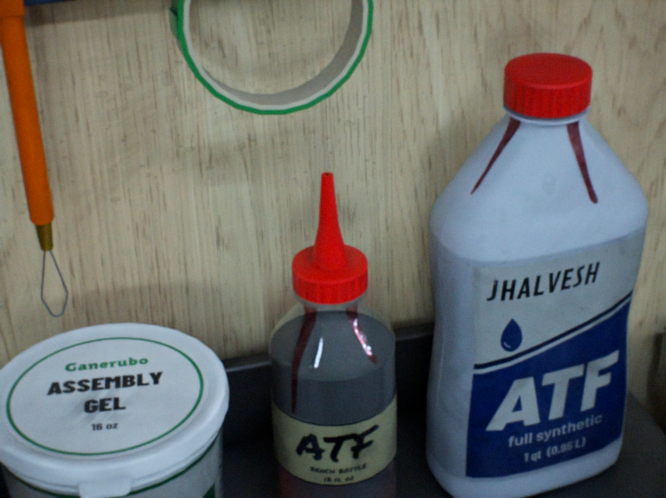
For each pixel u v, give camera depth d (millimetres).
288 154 649
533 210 577
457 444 640
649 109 696
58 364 590
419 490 669
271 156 647
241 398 692
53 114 605
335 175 663
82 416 556
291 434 615
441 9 633
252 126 636
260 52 618
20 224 628
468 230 580
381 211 681
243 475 683
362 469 621
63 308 593
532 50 658
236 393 689
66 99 603
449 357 626
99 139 617
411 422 718
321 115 644
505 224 576
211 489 576
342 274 582
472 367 617
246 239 667
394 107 653
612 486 667
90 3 584
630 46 673
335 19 620
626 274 614
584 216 585
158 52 604
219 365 583
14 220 626
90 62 597
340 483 621
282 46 620
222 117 629
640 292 759
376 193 675
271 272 681
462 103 662
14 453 533
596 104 685
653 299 764
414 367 714
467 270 587
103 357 594
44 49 588
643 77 685
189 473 553
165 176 637
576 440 651
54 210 629
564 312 607
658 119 701
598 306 614
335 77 562
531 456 645
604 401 647
